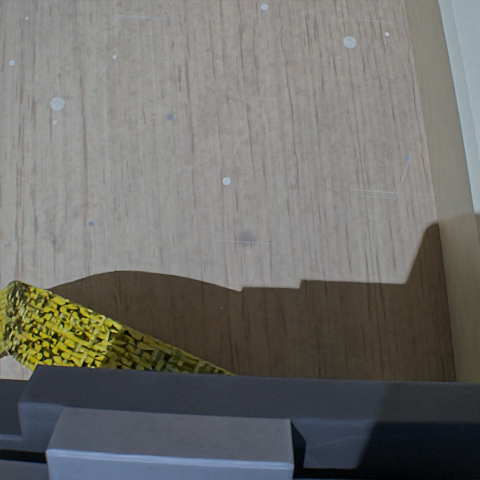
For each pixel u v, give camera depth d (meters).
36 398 0.064
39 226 0.233
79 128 0.242
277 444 0.059
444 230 0.227
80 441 0.058
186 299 0.230
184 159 0.241
